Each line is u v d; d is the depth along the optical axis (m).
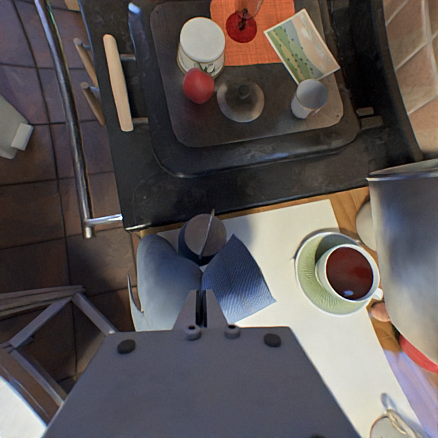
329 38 0.607
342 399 0.501
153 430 0.065
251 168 0.579
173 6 0.573
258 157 0.540
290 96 0.565
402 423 0.473
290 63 0.579
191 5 0.579
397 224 0.124
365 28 0.645
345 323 0.530
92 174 1.445
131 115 0.570
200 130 0.524
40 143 1.445
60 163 1.435
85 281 1.327
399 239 0.125
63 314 1.287
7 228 1.338
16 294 0.800
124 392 0.075
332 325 0.526
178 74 0.544
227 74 0.558
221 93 0.534
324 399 0.073
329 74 0.588
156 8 0.567
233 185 0.565
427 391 0.526
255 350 0.091
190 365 0.084
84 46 0.862
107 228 1.393
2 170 1.394
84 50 0.867
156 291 0.296
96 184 1.434
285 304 0.523
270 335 0.097
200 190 0.554
